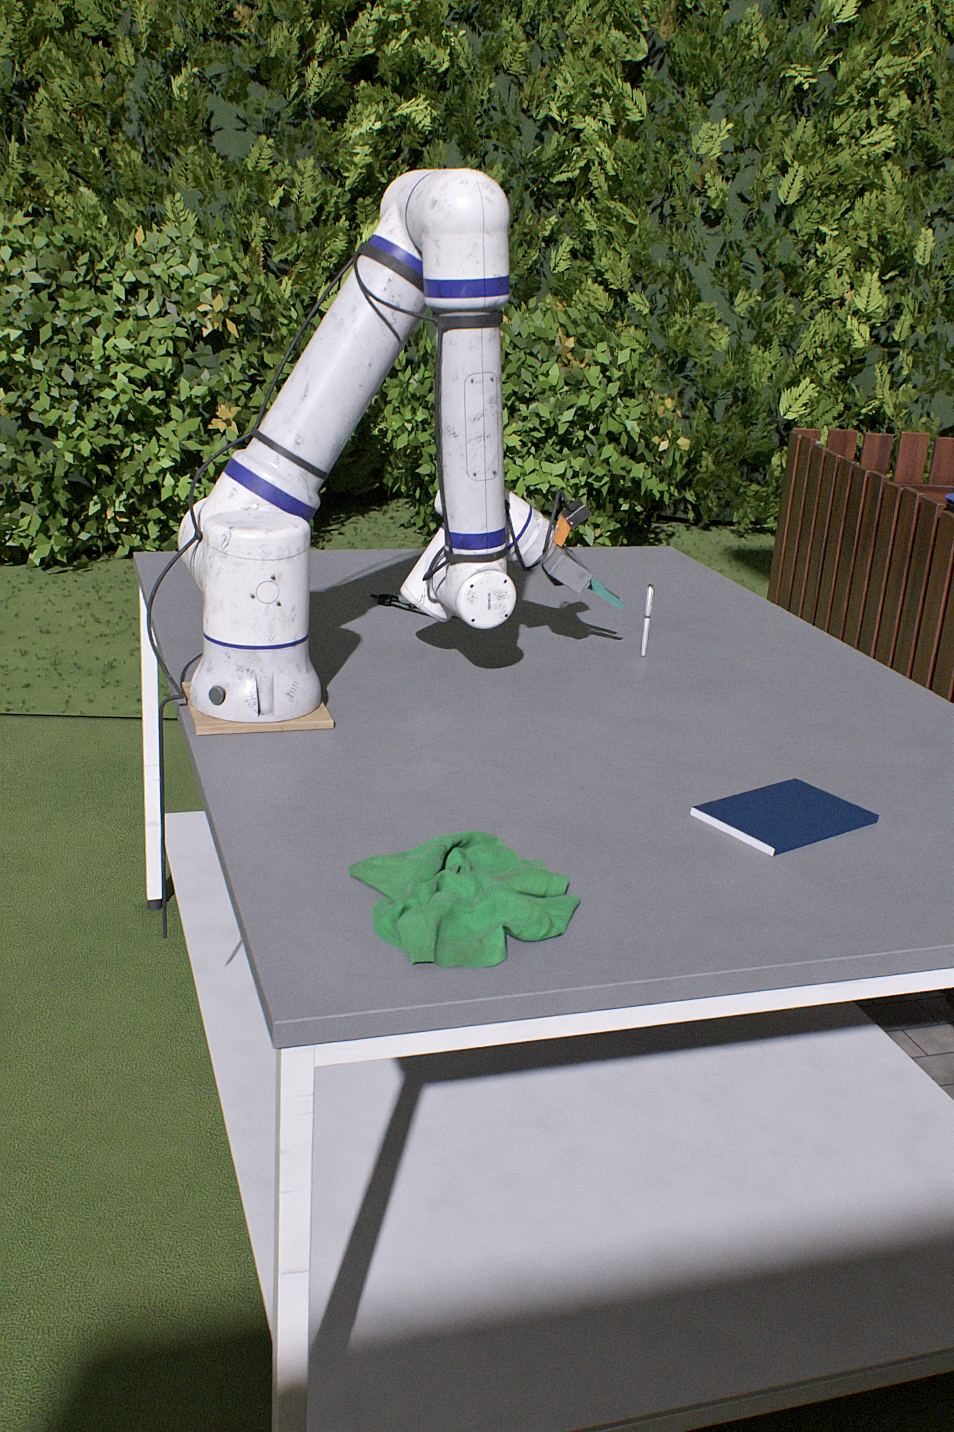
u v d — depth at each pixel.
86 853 3.529
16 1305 2.084
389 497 8.066
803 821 1.810
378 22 7.366
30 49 6.569
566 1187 2.062
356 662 2.366
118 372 5.617
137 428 5.971
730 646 2.597
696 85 6.904
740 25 6.770
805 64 6.820
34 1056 2.689
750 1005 1.493
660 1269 1.911
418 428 6.422
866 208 7.078
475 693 2.250
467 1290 1.851
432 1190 2.037
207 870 2.966
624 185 6.743
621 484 6.473
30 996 2.888
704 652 2.549
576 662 2.443
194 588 2.751
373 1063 2.333
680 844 1.746
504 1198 2.030
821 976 1.496
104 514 6.296
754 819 1.807
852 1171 2.138
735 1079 2.353
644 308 7.075
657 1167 2.119
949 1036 2.943
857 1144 2.203
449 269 1.969
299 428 2.106
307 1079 1.356
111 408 5.666
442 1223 1.972
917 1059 2.852
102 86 6.615
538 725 2.126
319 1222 1.958
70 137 6.611
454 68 6.946
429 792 1.854
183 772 4.066
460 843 1.662
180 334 5.923
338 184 6.830
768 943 1.516
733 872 1.679
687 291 6.737
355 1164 2.082
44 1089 2.592
